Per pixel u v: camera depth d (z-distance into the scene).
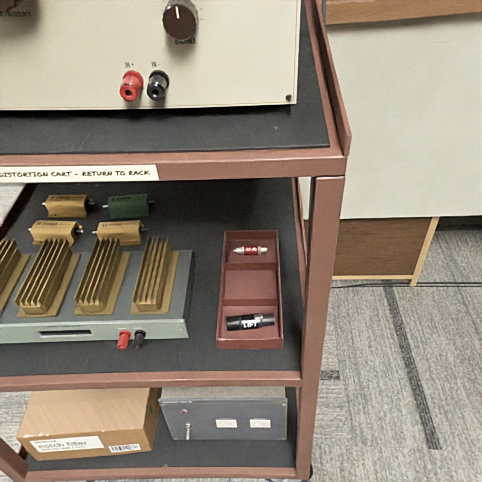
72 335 0.589
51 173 0.339
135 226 0.729
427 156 0.902
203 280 0.671
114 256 0.609
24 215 0.800
